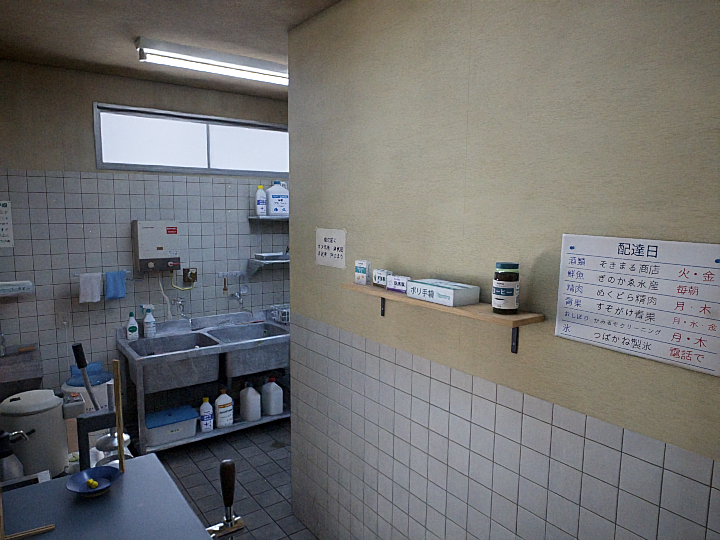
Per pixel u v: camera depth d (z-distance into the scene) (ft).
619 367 4.339
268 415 12.964
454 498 6.074
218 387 13.824
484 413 5.600
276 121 13.956
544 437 4.995
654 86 3.959
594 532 4.633
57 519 2.540
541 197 4.835
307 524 9.190
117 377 2.908
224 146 13.416
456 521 6.073
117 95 11.571
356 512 7.837
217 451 12.055
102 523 2.511
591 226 4.453
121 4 7.441
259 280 14.186
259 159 14.040
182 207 12.712
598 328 4.464
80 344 4.783
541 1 4.692
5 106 10.380
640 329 4.173
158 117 12.341
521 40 4.892
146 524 2.506
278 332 13.529
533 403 5.071
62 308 11.393
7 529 2.458
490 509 5.629
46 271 11.131
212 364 11.710
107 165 11.798
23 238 10.814
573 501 4.785
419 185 6.186
